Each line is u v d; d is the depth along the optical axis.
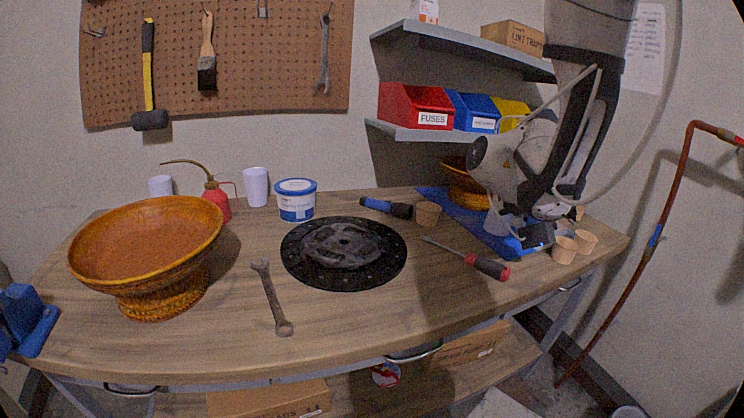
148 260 0.364
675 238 0.598
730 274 0.341
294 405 0.641
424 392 0.826
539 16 0.881
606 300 0.893
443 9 0.765
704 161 0.464
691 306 0.493
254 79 0.668
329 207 0.782
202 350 0.307
